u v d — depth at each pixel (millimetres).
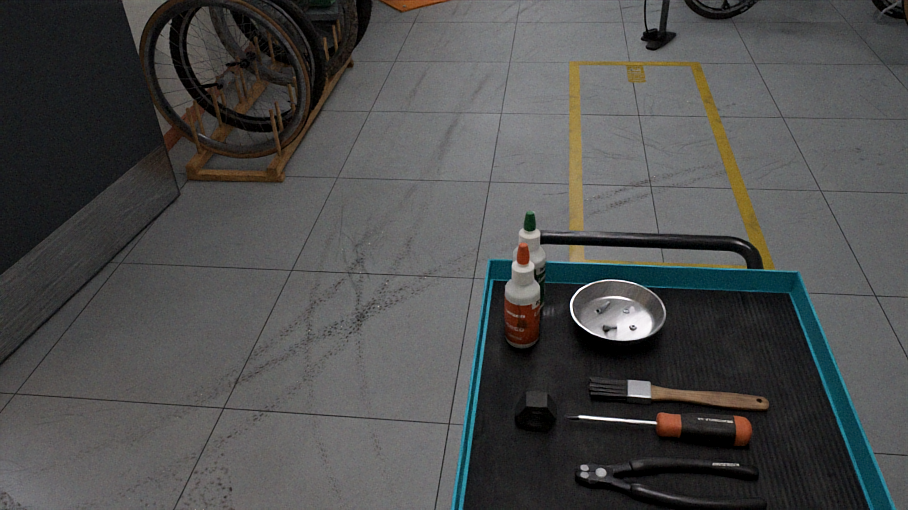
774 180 2799
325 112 3458
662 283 1033
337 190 2881
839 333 2116
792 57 3743
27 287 2210
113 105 2469
